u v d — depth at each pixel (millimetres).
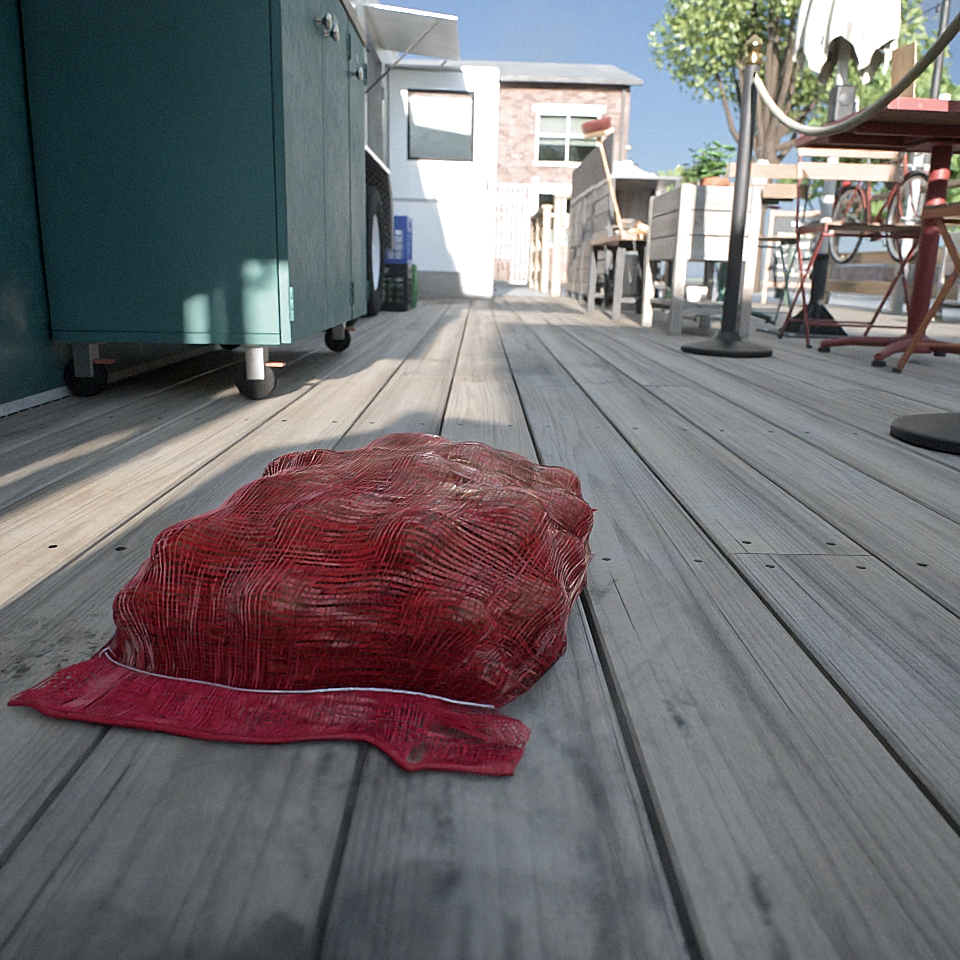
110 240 1346
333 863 341
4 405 1270
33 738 409
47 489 861
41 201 1328
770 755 412
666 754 411
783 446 1179
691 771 397
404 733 413
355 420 1319
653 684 482
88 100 1287
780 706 460
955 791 383
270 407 1394
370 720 427
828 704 462
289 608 425
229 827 349
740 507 860
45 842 335
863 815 365
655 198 3599
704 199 3128
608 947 291
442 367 2022
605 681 490
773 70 12869
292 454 681
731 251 2489
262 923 297
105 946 283
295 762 398
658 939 294
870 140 2439
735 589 632
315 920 302
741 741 424
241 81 1282
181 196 1328
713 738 426
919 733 433
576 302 6698
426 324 3572
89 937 287
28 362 1335
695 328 3782
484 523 490
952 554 725
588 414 1400
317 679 428
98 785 374
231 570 452
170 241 1347
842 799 377
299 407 1404
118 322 1383
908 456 1133
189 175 1319
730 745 420
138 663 450
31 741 407
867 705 462
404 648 430
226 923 296
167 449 1061
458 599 430
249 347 1429
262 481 527
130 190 1325
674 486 940
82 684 449
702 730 434
